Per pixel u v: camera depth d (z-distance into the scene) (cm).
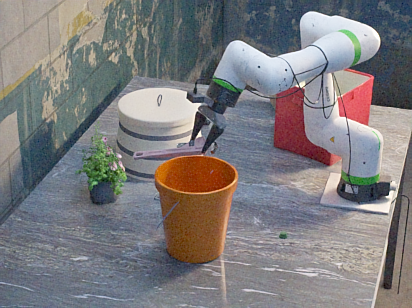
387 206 357.0
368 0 620.1
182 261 324.8
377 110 432.5
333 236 340.6
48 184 369.2
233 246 333.7
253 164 386.1
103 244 333.5
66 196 361.5
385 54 632.2
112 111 426.8
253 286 313.4
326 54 317.0
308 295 309.7
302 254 330.2
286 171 381.5
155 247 332.4
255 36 649.3
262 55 307.5
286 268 322.7
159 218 349.0
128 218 348.6
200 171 332.4
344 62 322.0
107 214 350.8
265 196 364.1
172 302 305.1
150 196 362.6
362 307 304.8
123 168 355.4
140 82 455.1
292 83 307.5
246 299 307.2
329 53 317.6
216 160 329.2
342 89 402.3
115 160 362.4
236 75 310.2
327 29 335.4
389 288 469.5
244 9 643.4
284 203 359.8
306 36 343.2
